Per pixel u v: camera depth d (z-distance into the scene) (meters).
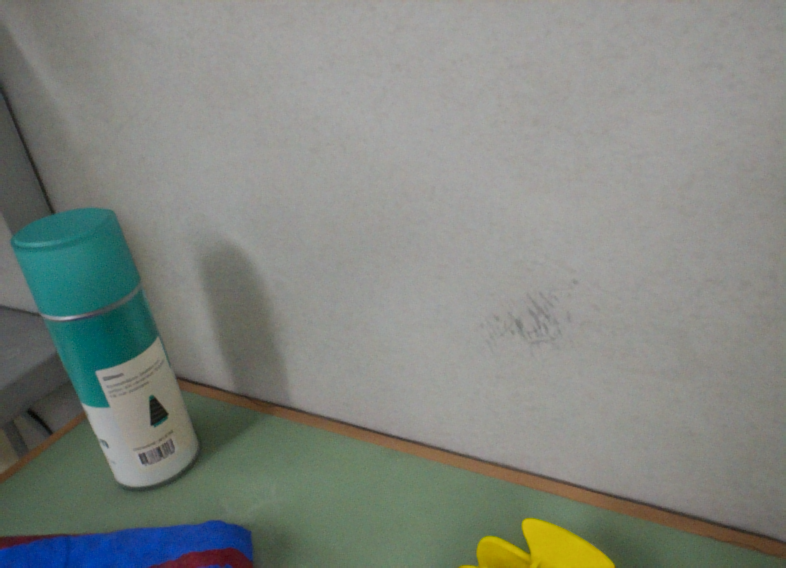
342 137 0.381
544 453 0.434
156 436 0.446
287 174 0.416
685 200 0.308
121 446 0.440
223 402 0.546
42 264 0.369
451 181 0.362
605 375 0.379
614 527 0.390
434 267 0.398
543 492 0.421
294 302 0.474
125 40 0.423
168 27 0.401
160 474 0.459
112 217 0.398
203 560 0.358
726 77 0.275
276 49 0.372
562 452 0.426
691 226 0.313
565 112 0.313
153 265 0.533
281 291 0.475
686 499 0.397
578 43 0.295
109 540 0.378
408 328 0.434
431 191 0.371
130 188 0.497
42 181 0.546
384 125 0.364
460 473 0.444
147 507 0.447
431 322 0.422
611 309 0.356
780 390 0.334
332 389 0.505
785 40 0.259
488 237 0.369
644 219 0.322
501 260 0.373
